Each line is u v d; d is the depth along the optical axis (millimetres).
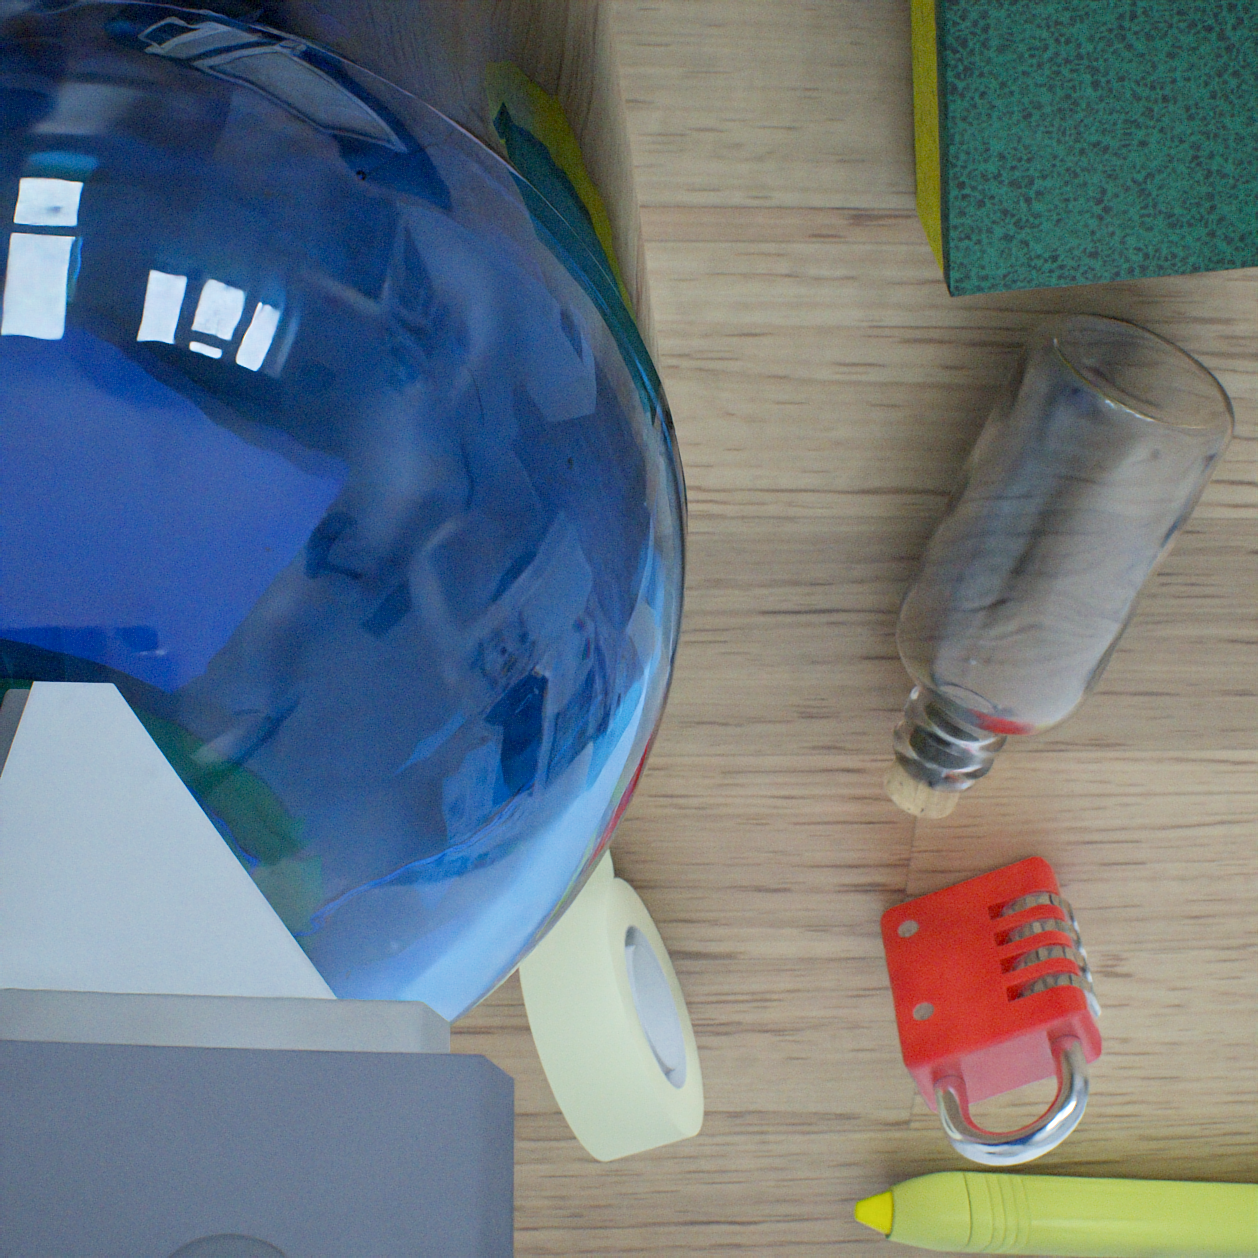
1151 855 509
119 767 154
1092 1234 558
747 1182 568
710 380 432
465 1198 101
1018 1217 557
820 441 441
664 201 409
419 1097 106
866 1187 571
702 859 503
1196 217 380
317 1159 102
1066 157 371
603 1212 572
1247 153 373
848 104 400
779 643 469
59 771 153
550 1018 467
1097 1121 561
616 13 388
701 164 405
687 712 478
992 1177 565
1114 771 494
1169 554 460
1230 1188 573
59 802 150
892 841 502
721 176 407
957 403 437
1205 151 372
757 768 488
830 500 449
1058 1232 557
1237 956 529
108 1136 102
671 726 480
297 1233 98
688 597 461
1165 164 373
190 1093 105
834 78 397
